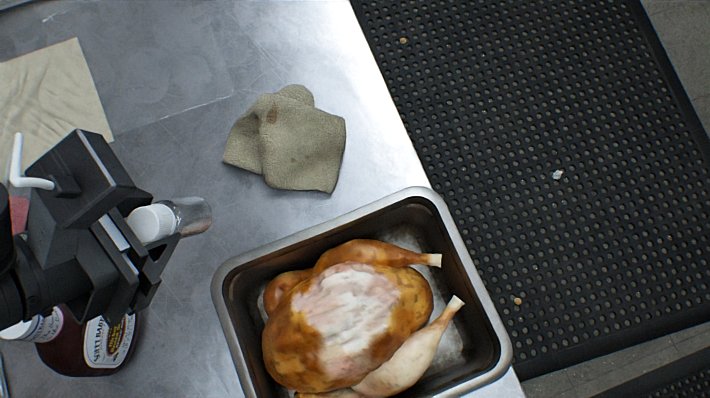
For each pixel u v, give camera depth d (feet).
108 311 1.459
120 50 3.086
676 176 5.677
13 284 1.250
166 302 2.731
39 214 1.160
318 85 3.039
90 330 2.268
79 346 2.213
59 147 1.097
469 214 5.565
